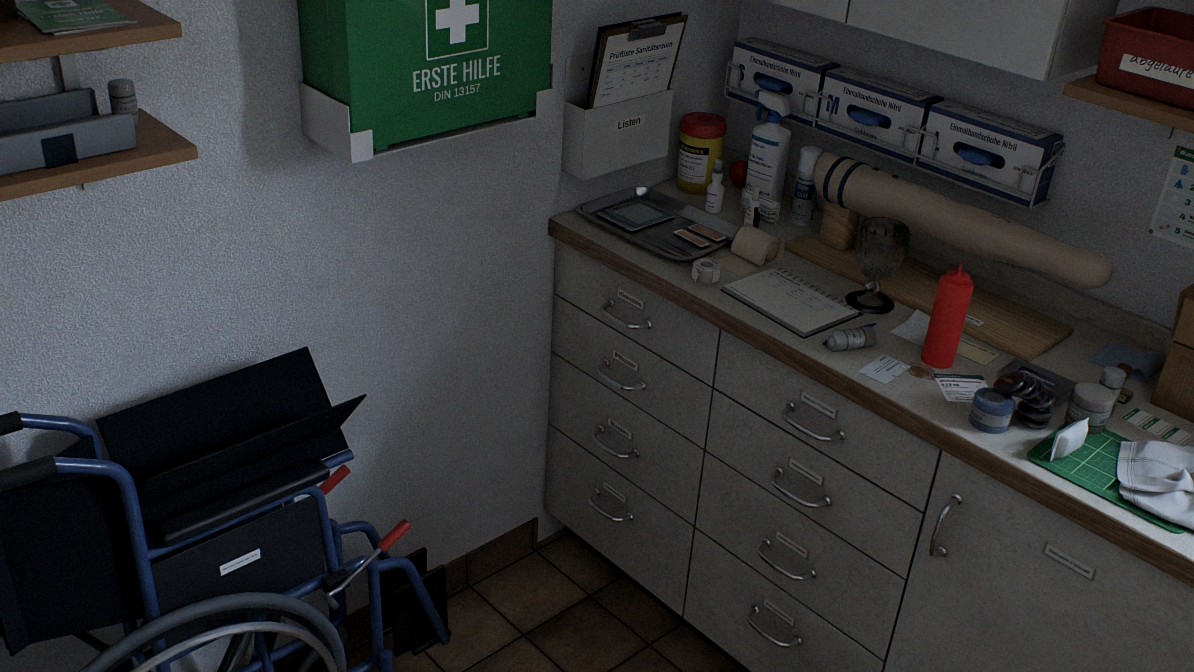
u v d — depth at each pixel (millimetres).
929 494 1850
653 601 2656
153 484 1651
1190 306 1739
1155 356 1944
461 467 2500
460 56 1834
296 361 1939
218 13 1687
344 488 2280
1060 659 1749
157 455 1774
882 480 1910
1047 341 1981
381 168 2011
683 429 2267
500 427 2534
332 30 1701
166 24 1440
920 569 1908
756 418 2097
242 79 1758
